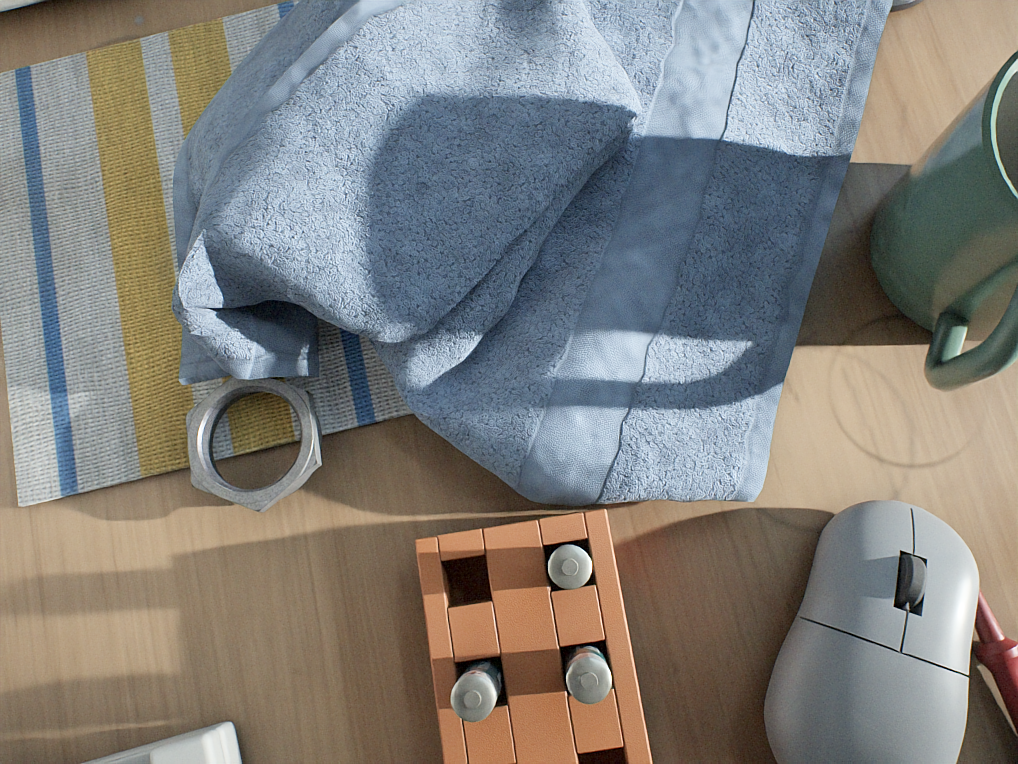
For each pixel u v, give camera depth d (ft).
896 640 0.861
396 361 1.014
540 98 0.995
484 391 0.999
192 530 1.062
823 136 1.096
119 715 1.020
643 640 0.996
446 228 0.975
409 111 0.988
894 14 1.143
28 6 1.244
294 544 1.049
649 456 0.957
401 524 1.045
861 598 0.886
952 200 0.838
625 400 0.981
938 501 1.006
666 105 1.076
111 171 1.165
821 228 1.064
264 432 1.071
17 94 1.201
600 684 0.825
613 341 0.980
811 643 0.889
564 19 1.028
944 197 0.852
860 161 1.102
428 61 1.020
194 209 1.127
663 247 1.008
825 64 1.119
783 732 0.883
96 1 1.237
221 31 1.199
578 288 1.004
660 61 1.101
